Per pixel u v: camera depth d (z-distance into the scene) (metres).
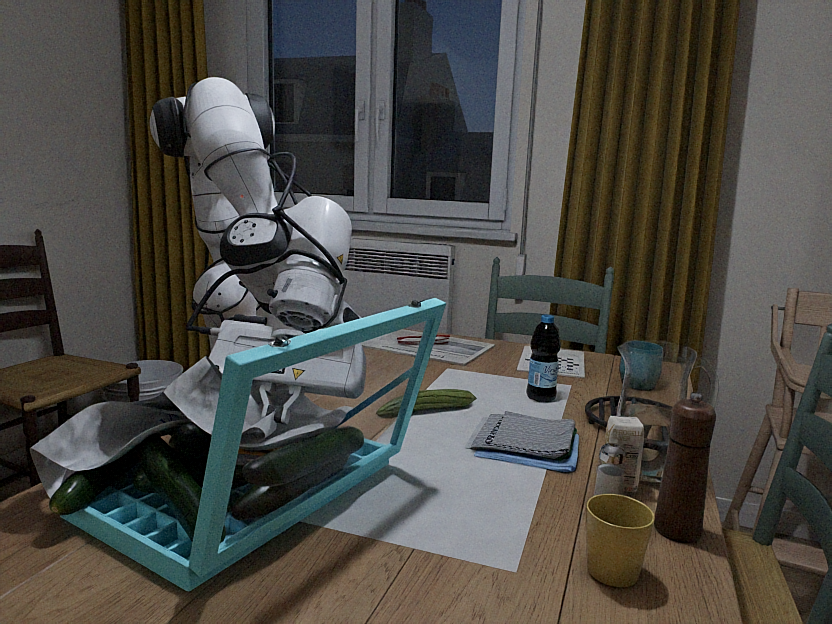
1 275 2.207
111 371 2.170
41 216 2.328
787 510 2.106
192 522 0.634
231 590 0.615
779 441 1.520
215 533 0.584
